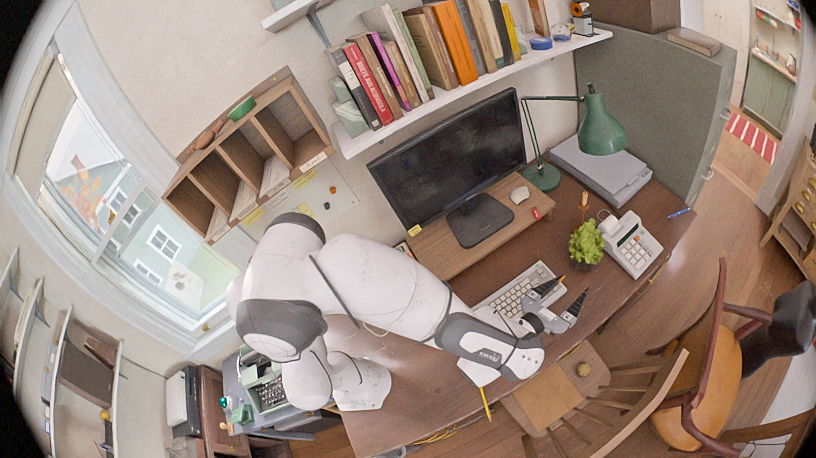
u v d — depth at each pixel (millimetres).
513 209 923
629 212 771
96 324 638
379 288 315
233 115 477
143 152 502
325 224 969
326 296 306
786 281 588
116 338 749
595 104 559
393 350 855
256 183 603
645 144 826
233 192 660
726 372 478
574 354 866
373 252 325
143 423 673
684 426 397
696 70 429
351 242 318
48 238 317
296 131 726
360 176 920
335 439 1318
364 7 581
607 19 640
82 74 226
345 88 552
